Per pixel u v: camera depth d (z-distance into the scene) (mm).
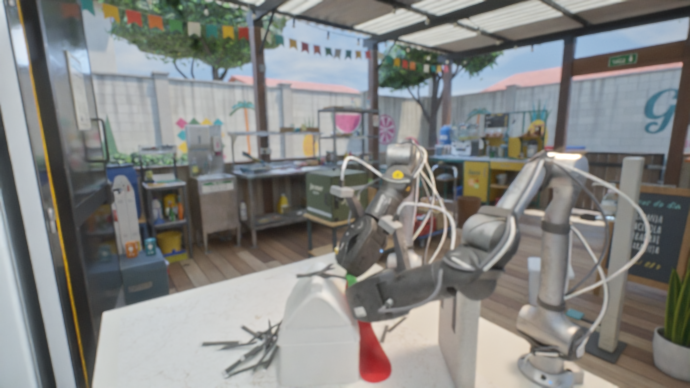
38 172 1127
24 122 1035
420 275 543
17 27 1138
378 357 733
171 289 2779
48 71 1087
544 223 633
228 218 3711
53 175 1133
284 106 9275
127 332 878
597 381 675
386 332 840
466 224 541
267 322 912
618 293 1801
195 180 3554
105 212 1729
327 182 2755
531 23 4872
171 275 3064
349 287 624
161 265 2323
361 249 677
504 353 766
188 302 1031
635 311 2304
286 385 675
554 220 617
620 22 4395
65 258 1180
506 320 2225
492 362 737
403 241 617
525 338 704
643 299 2464
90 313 1247
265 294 1074
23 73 1124
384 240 737
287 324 649
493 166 5371
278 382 689
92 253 1379
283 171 3937
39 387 1189
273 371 721
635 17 4269
